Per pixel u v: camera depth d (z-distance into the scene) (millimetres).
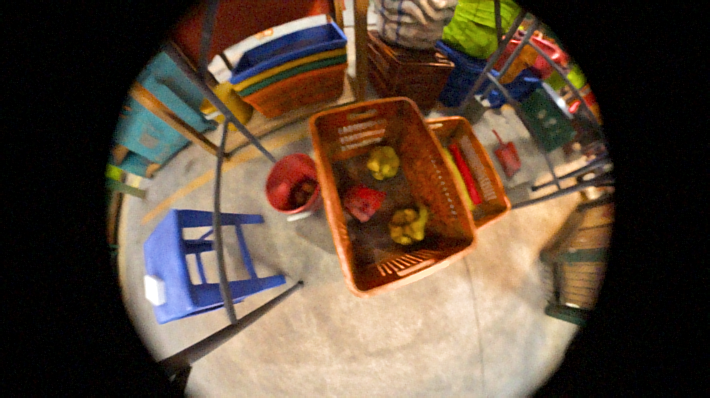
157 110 235
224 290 204
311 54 432
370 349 493
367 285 325
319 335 511
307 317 532
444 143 716
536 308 470
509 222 619
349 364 471
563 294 366
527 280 527
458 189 343
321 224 634
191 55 325
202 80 196
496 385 353
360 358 480
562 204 636
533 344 397
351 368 465
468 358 445
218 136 790
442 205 431
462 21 380
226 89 552
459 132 646
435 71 542
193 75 167
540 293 493
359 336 511
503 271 555
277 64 418
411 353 480
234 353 450
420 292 556
